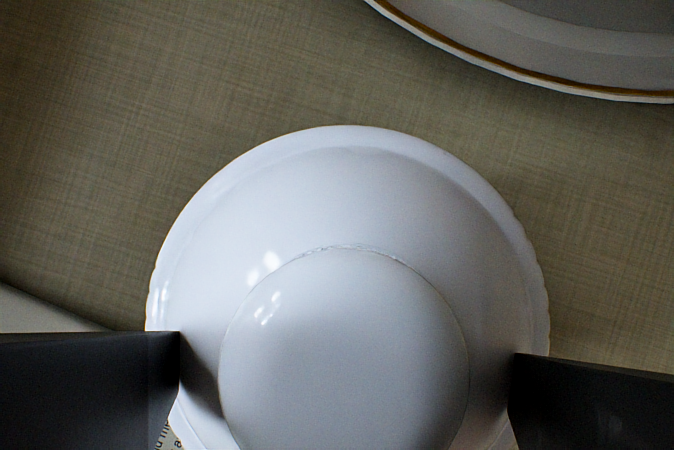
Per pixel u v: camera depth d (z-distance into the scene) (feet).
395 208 0.297
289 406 0.210
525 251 0.349
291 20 0.670
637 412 0.203
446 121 0.669
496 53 0.628
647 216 0.668
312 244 0.282
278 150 0.349
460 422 0.222
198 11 0.670
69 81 0.668
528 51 0.636
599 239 0.667
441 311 0.220
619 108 0.670
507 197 0.668
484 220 0.331
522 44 0.640
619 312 0.666
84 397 0.216
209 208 0.346
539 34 0.646
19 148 0.667
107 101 0.668
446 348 0.215
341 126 0.356
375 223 0.288
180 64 0.669
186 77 0.669
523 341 0.326
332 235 0.283
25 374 0.183
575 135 0.669
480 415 0.300
